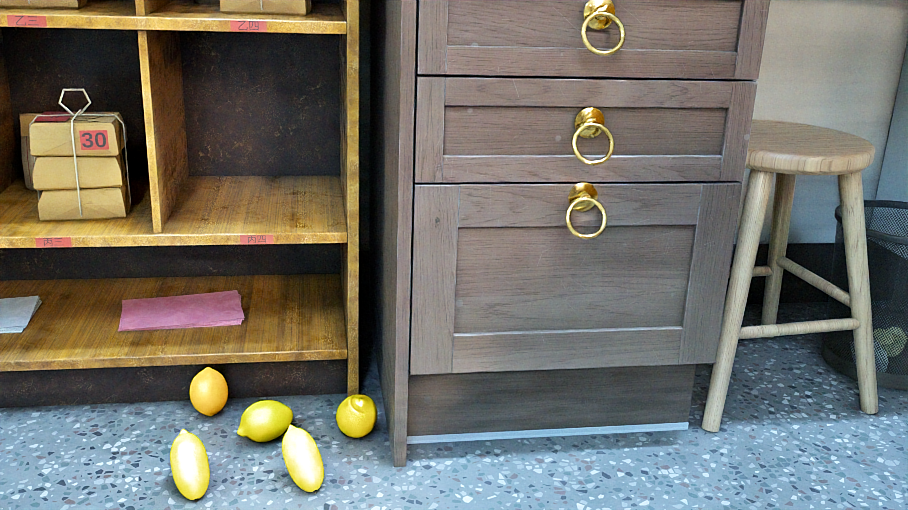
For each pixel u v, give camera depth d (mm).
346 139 1371
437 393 1358
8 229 1343
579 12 1139
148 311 1555
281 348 1453
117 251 1696
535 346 1283
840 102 1842
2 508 1189
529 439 1403
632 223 1242
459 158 1171
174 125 1502
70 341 1447
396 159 1188
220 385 1412
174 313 1551
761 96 1810
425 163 1166
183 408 1452
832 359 1681
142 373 1448
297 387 1500
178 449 1220
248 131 1659
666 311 1307
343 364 1499
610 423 1425
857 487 1312
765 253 1932
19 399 1430
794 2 1754
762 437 1435
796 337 1809
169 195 1436
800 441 1428
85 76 1582
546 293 1266
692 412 1503
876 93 1848
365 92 1682
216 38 1595
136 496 1225
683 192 1238
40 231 1340
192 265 1728
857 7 1778
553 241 1241
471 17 1120
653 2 1150
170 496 1228
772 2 1747
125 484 1250
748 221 1399
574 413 1408
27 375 1419
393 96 1215
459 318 1258
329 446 1362
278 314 1580
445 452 1358
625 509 1239
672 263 1282
